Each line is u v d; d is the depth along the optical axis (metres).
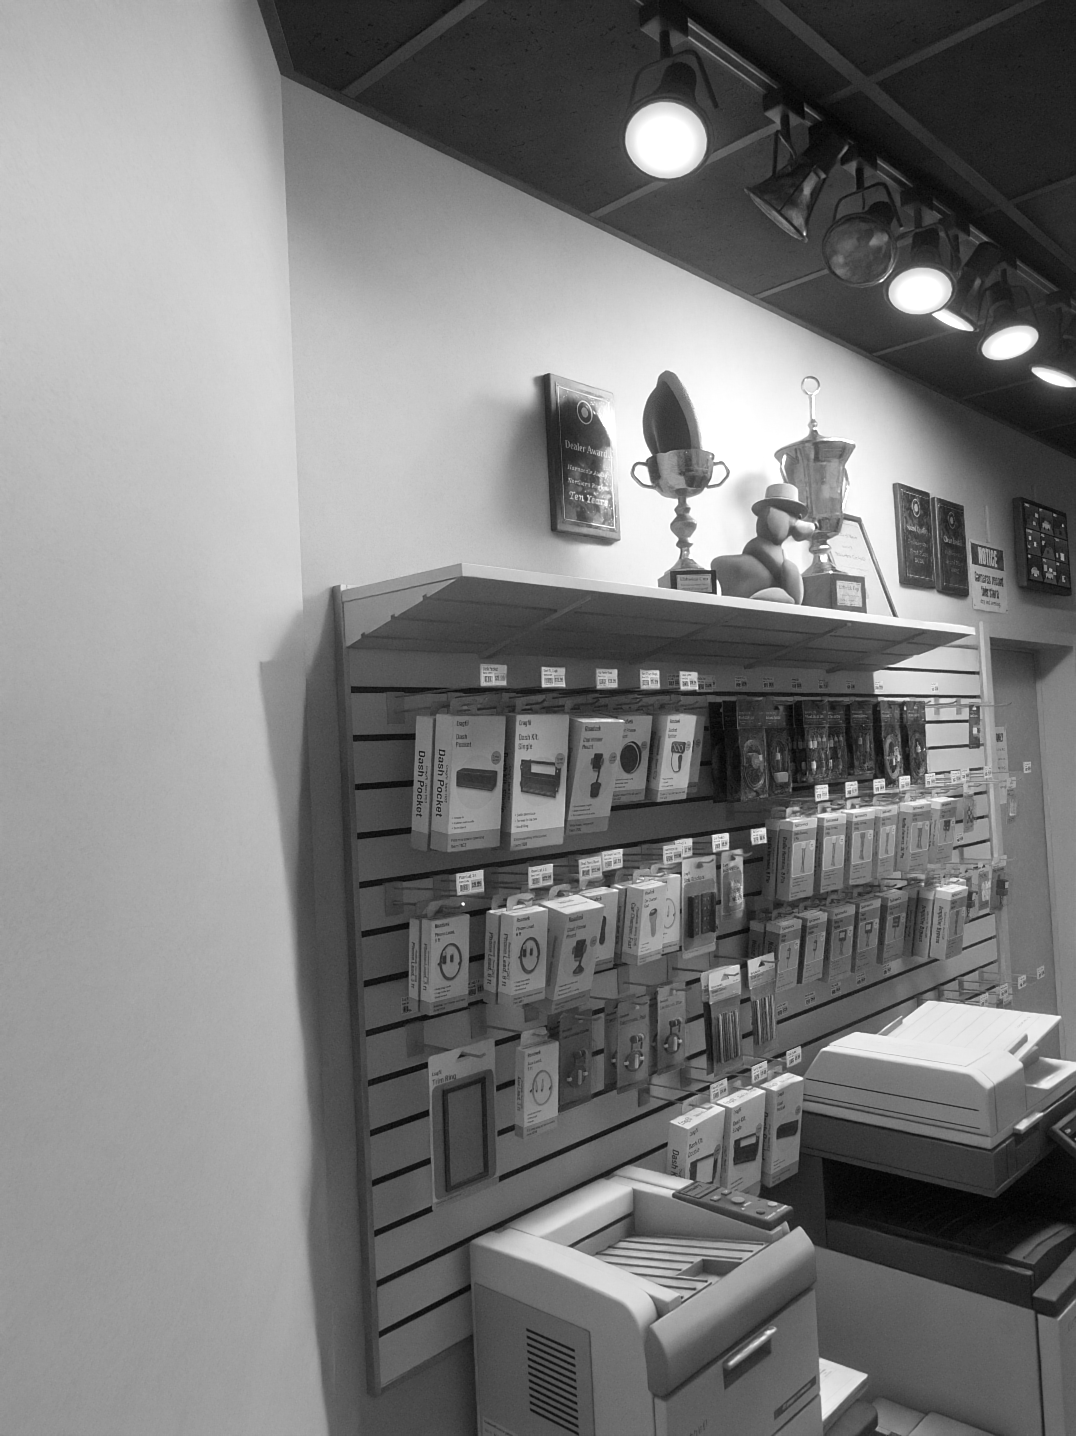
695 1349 1.574
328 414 1.750
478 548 1.973
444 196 1.965
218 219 1.253
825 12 1.647
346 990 1.708
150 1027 0.882
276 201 1.633
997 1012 2.600
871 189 2.184
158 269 1.006
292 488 1.652
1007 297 2.451
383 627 1.668
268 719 1.397
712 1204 1.874
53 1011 0.696
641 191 2.142
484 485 1.994
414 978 1.670
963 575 3.495
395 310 1.865
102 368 0.843
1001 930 3.570
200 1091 1.014
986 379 3.392
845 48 1.735
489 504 2.000
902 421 3.283
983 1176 2.100
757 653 2.446
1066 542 4.099
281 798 1.456
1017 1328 2.058
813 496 2.510
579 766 1.801
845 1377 2.000
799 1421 1.767
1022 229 2.391
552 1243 1.773
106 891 0.799
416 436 1.882
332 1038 1.684
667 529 2.391
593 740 1.812
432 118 1.869
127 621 0.873
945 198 2.225
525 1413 1.711
